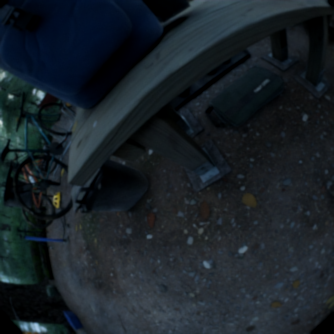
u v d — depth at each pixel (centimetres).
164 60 16.3
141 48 18.7
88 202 49.1
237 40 12.2
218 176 51.3
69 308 97.1
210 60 14.4
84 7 7.3
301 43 34.5
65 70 13.5
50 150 113.3
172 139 29.8
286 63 41.3
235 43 12.6
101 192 50.6
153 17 15.8
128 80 20.4
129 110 17.1
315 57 20.1
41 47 8.6
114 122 18.1
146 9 14.0
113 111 19.5
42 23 5.8
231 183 48.7
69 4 5.8
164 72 15.3
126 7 11.7
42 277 189.7
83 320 70.9
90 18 9.1
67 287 105.0
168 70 14.9
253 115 49.4
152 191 68.0
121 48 17.1
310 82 32.7
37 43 7.7
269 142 43.3
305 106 35.5
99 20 10.0
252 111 46.0
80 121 29.8
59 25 7.7
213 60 14.4
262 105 46.6
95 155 21.0
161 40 19.9
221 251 42.0
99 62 15.3
